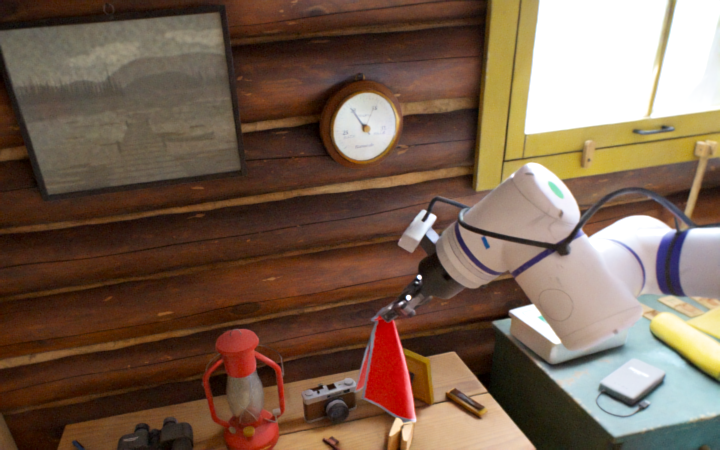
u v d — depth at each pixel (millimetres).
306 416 1158
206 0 908
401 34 1036
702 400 999
